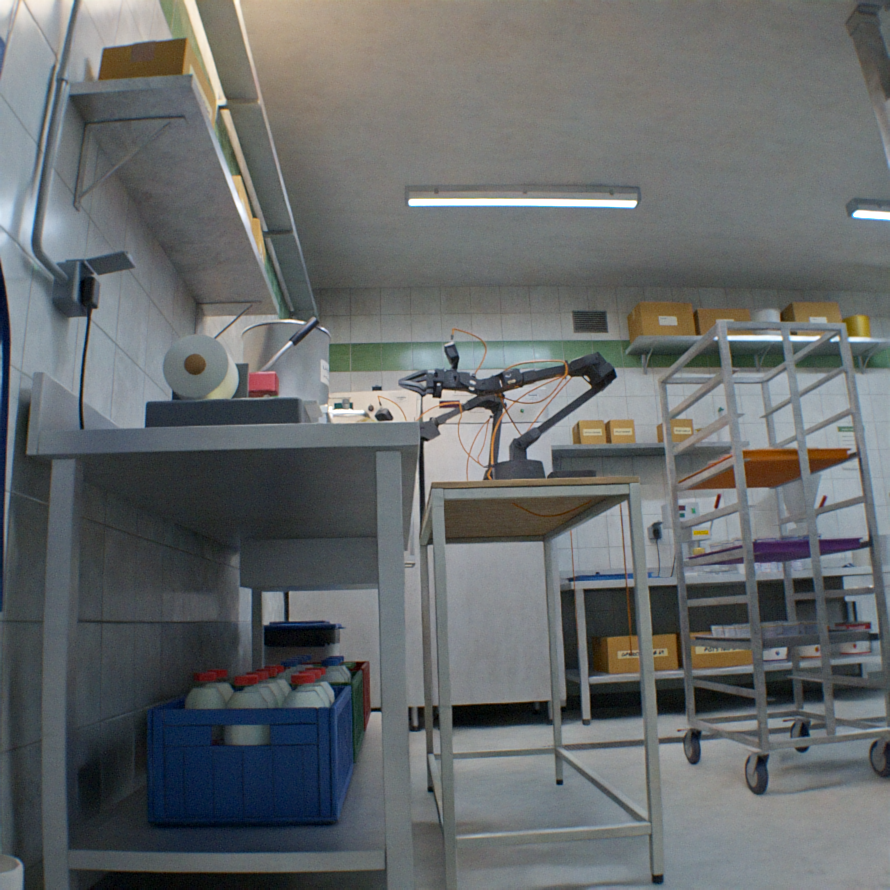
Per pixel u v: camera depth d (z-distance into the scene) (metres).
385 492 1.178
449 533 2.532
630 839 1.837
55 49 1.234
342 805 1.301
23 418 1.166
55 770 1.067
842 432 4.963
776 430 4.947
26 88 1.137
